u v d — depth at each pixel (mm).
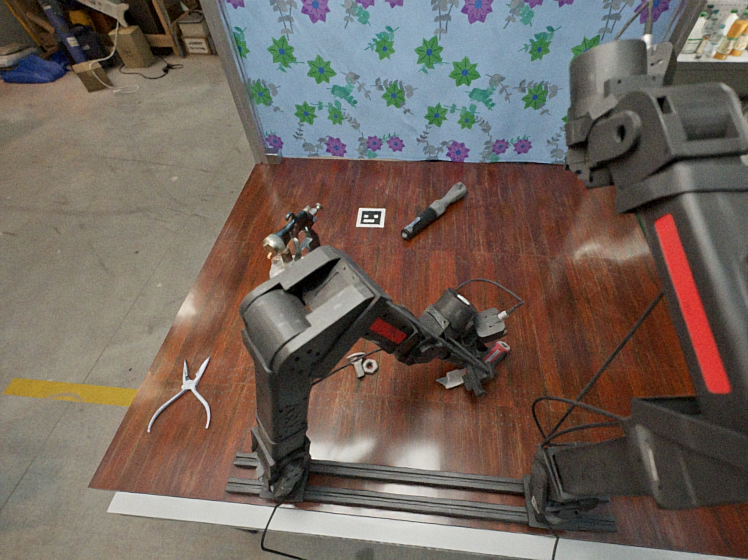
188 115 3116
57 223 2328
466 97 1040
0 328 1858
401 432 684
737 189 255
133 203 2427
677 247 266
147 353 1746
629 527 586
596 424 366
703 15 2559
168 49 3889
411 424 692
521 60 956
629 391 718
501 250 953
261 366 361
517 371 750
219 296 889
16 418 1576
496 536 586
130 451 678
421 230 1007
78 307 1923
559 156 1152
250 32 965
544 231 990
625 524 588
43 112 3215
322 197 1105
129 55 3647
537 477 517
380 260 944
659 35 890
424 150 1179
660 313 824
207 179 2564
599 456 388
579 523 574
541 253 943
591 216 1020
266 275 925
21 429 1546
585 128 336
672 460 268
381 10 907
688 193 256
